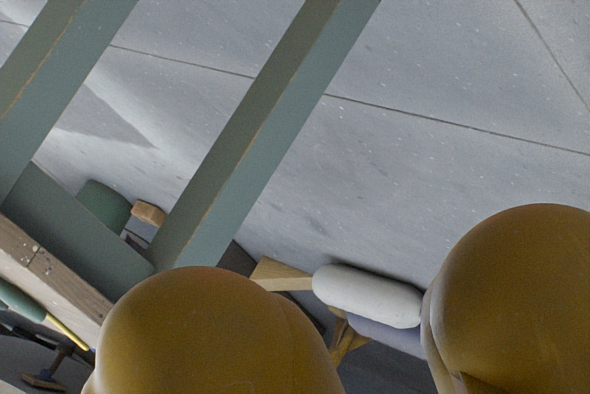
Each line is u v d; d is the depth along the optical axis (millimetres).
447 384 127
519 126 3105
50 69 1988
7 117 1957
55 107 2007
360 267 4774
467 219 3801
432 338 126
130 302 129
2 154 1964
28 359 6803
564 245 119
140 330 126
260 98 2315
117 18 2047
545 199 3388
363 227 4363
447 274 123
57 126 5315
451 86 3113
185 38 3749
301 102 2327
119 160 5261
